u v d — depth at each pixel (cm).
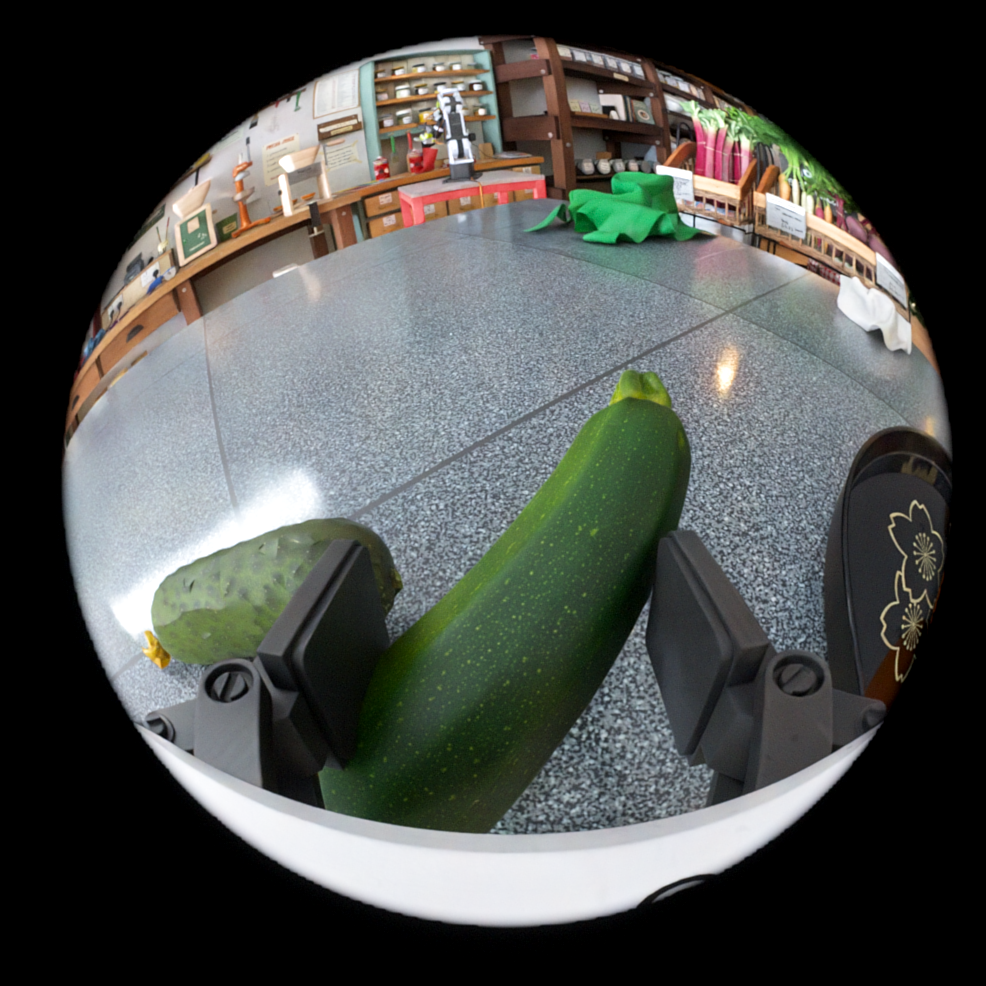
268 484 25.4
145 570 20.8
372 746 7.0
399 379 32.3
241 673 5.5
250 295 61.2
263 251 172.2
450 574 19.8
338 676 6.9
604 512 9.1
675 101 192.8
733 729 5.0
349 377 33.6
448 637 8.1
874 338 35.6
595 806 11.9
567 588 8.4
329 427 28.9
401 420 28.5
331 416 29.9
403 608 18.7
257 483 25.6
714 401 27.3
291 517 23.2
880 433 19.9
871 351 33.0
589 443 10.6
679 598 7.5
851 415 25.4
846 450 22.9
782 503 20.6
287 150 142.1
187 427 32.4
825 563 17.2
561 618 8.1
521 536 9.4
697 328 35.0
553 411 27.6
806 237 80.8
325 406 30.9
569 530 9.0
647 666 15.7
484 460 25.0
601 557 8.7
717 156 83.0
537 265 49.1
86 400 124.4
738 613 5.9
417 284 48.1
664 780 12.2
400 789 6.5
